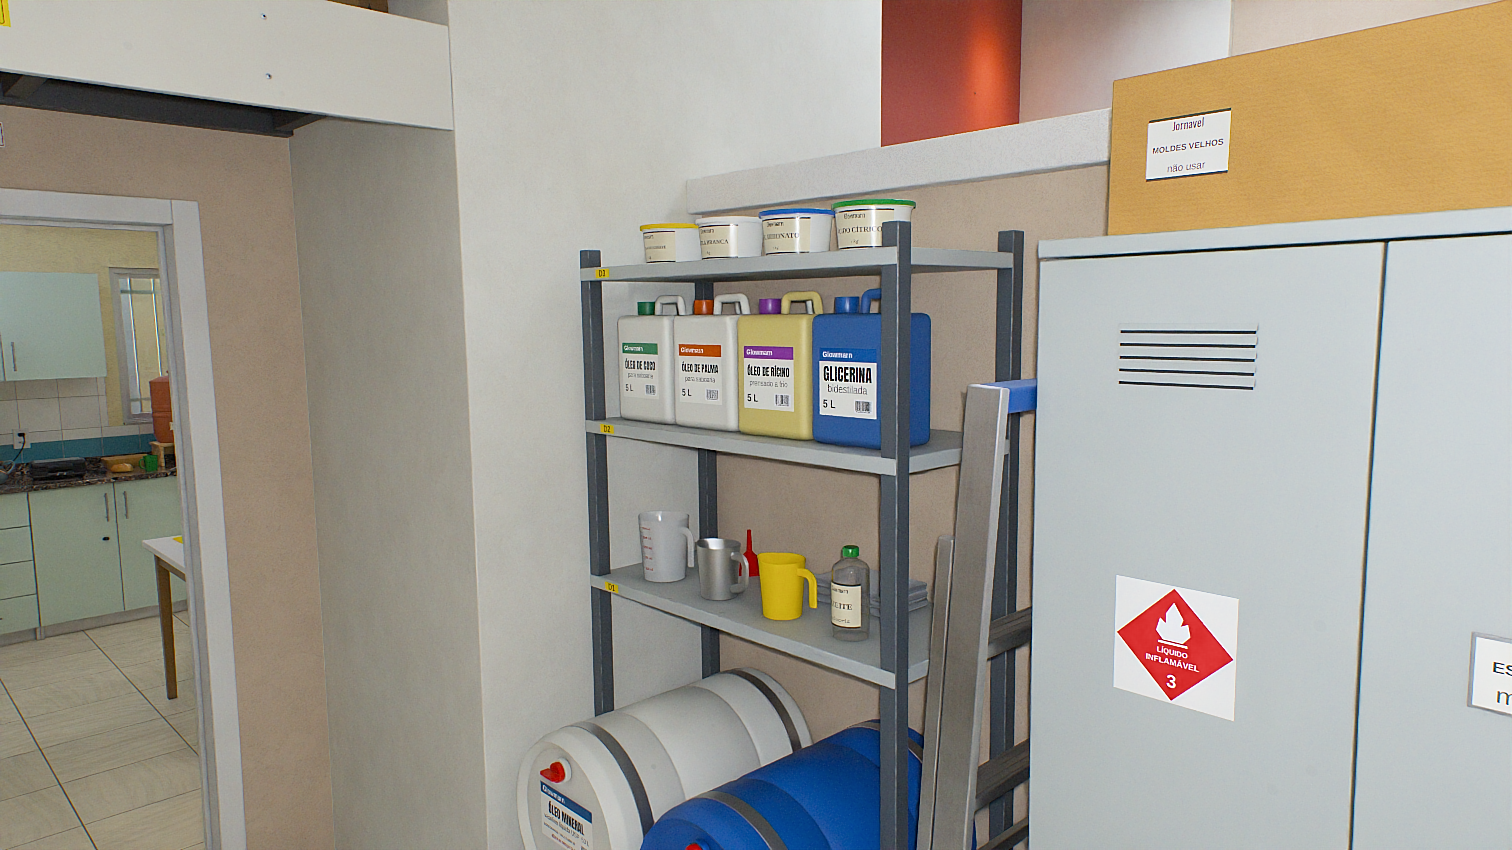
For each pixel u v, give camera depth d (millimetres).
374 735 2608
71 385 6177
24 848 3513
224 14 1703
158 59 1642
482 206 2051
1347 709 1099
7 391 5969
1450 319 998
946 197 1928
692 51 2398
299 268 2695
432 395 2185
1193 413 1188
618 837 1876
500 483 2130
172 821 3665
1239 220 1176
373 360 2398
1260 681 1162
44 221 2384
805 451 1734
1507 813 1005
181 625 5966
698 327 1993
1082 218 1728
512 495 2152
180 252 2501
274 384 2686
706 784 2026
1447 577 1020
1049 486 1337
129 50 1615
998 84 4912
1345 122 1087
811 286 2209
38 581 5703
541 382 2180
